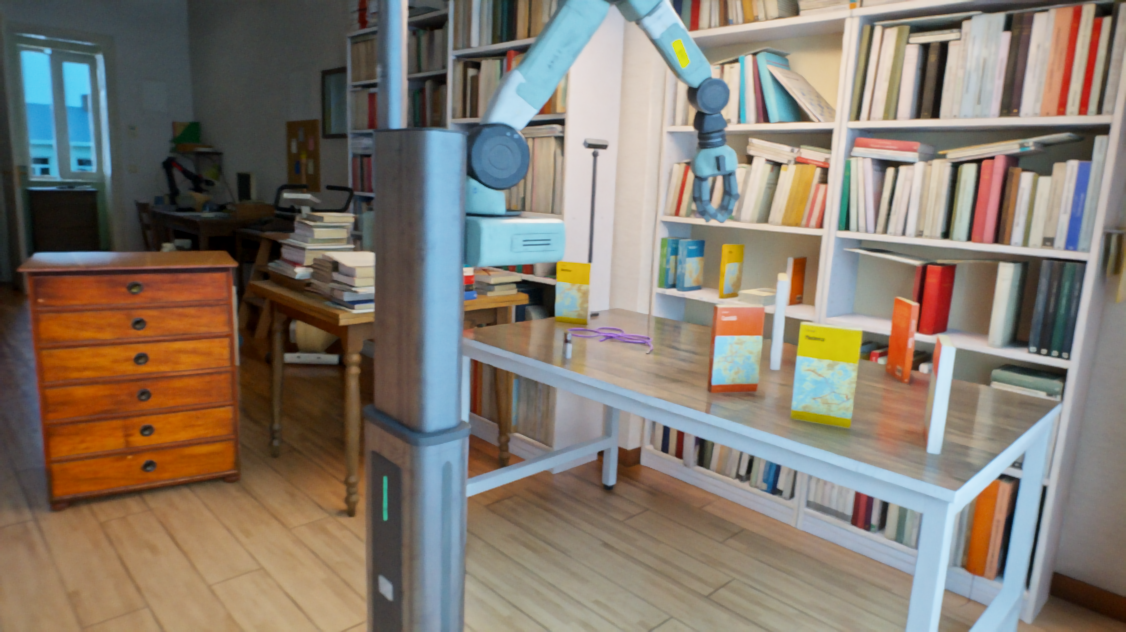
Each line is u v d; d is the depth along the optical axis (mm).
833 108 2495
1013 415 1577
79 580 2012
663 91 2786
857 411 1556
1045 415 1588
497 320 2775
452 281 1161
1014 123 1928
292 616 1898
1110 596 2052
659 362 1906
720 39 2668
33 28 6538
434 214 1119
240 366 4232
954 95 2032
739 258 2704
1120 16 1746
